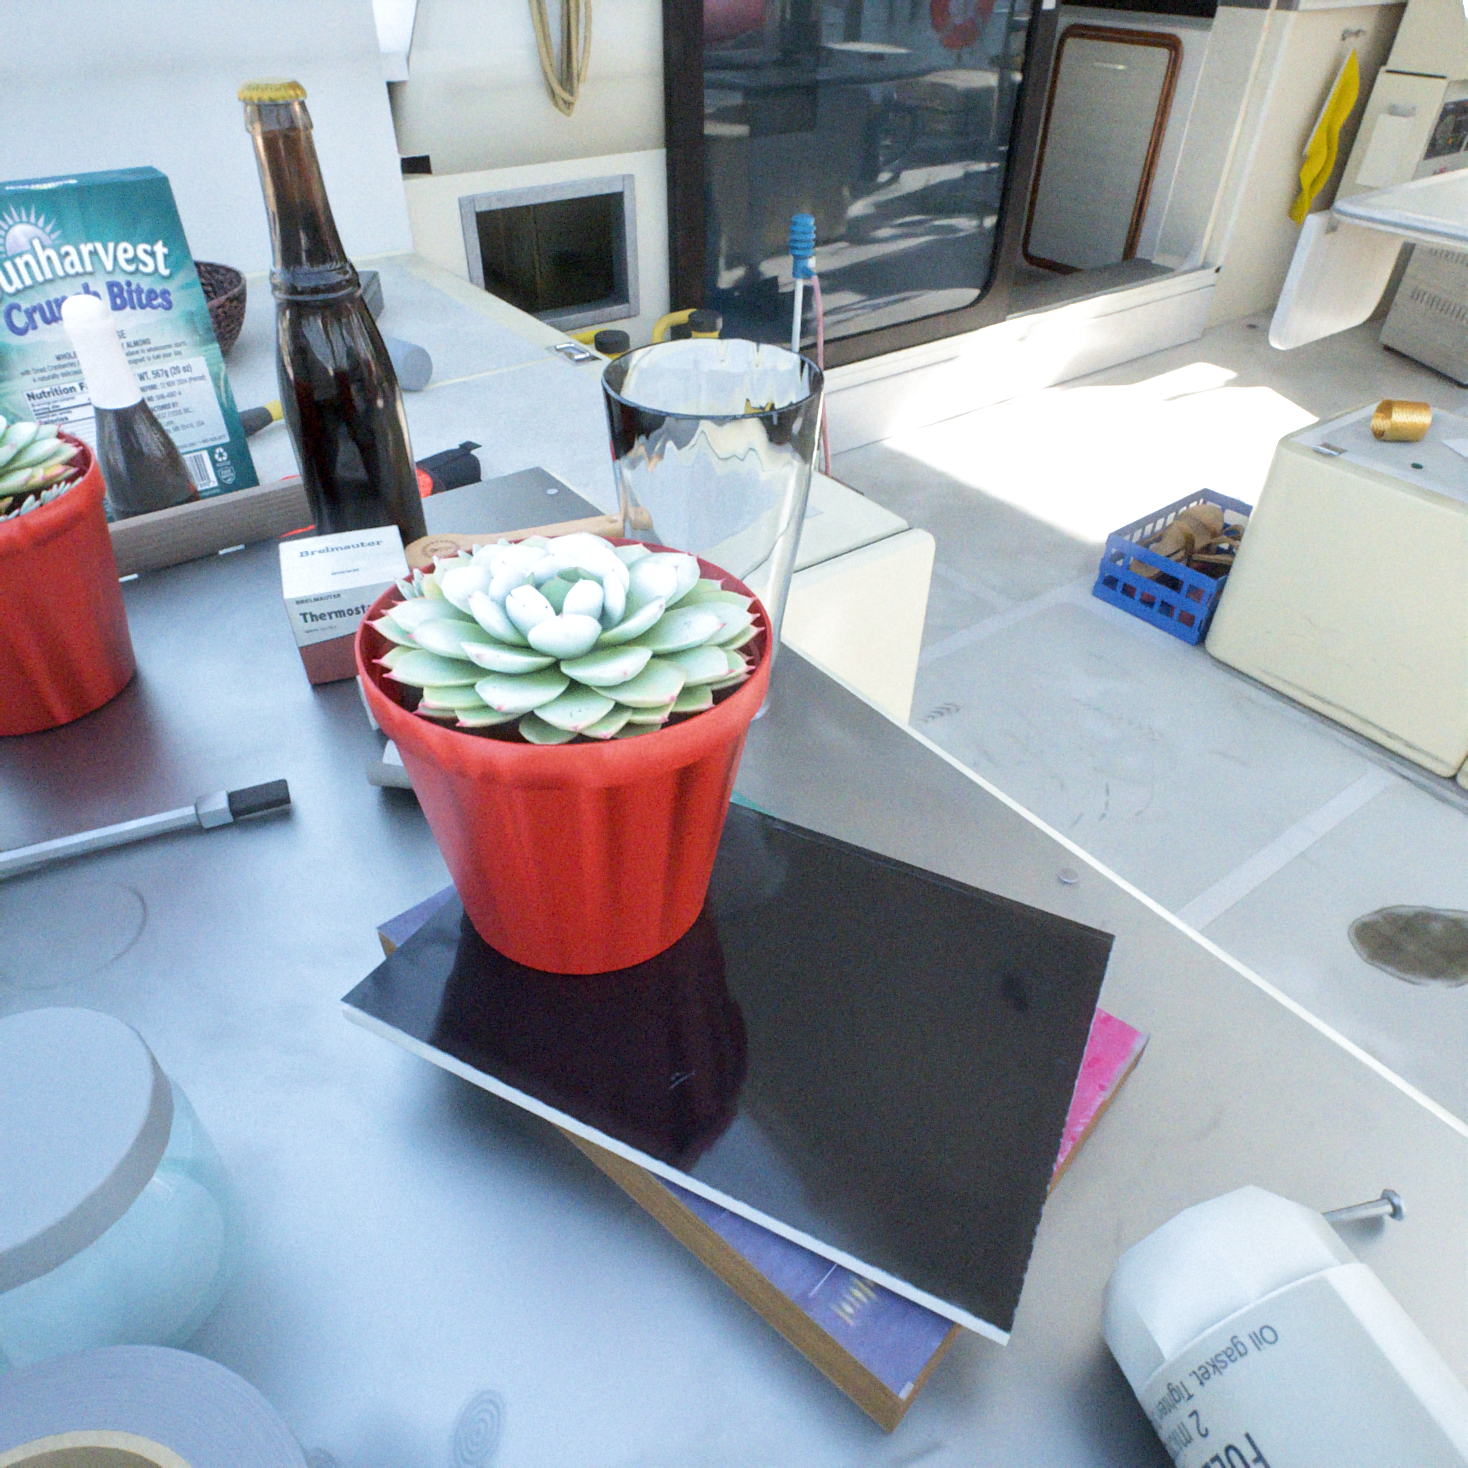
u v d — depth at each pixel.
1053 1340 0.280
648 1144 0.286
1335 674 1.849
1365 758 1.821
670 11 1.933
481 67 1.826
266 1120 0.327
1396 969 1.459
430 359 1.325
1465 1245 0.301
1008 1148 0.289
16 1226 0.225
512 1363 0.274
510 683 0.271
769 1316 0.279
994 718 1.896
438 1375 0.272
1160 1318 0.239
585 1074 0.304
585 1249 0.297
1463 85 3.262
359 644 0.291
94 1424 0.220
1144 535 2.448
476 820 0.285
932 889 0.370
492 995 0.325
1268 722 1.896
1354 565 1.751
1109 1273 0.294
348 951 0.380
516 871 0.296
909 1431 0.263
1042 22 2.463
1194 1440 0.227
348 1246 0.297
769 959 0.341
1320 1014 1.399
